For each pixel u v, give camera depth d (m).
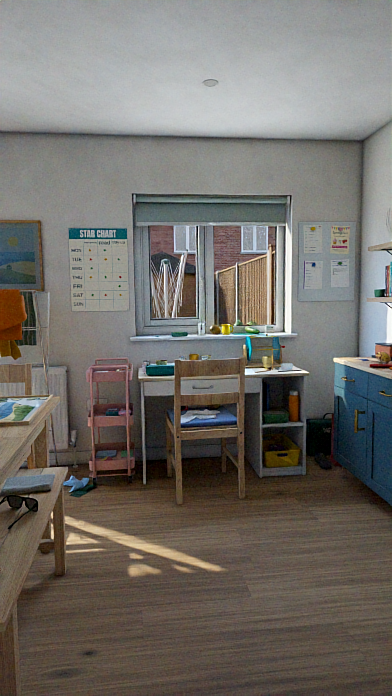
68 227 3.374
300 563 2.173
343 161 3.552
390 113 3.035
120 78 2.501
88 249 3.399
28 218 3.337
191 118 3.062
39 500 1.834
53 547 2.100
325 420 3.622
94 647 1.667
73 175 3.342
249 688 1.483
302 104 2.870
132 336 3.503
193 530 2.496
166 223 3.497
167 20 1.992
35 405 2.120
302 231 3.562
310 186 3.542
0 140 3.265
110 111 2.931
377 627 1.748
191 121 3.113
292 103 2.853
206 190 3.458
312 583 2.020
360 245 3.632
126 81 2.536
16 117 3.009
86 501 2.878
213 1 1.871
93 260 3.411
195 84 2.582
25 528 1.609
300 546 2.321
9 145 3.275
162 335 3.652
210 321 3.740
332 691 1.469
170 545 2.347
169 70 2.422
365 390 2.733
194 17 1.974
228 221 3.556
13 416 1.913
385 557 2.215
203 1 1.870
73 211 3.367
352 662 1.583
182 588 1.997
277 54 2.281
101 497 2.933
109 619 1.811
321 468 3.377
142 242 3.631
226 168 3.459
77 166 3.339
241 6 1.906
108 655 1.629
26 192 3.318
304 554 2.248
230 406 3.601
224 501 2.848
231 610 1.852
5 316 2.742
